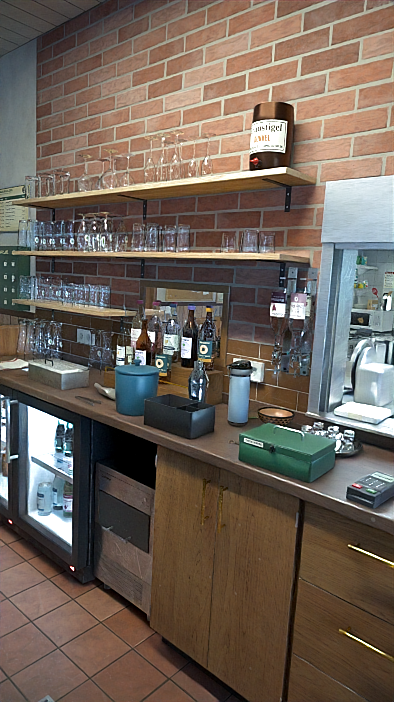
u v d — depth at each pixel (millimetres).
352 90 1758
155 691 1747
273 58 1963
